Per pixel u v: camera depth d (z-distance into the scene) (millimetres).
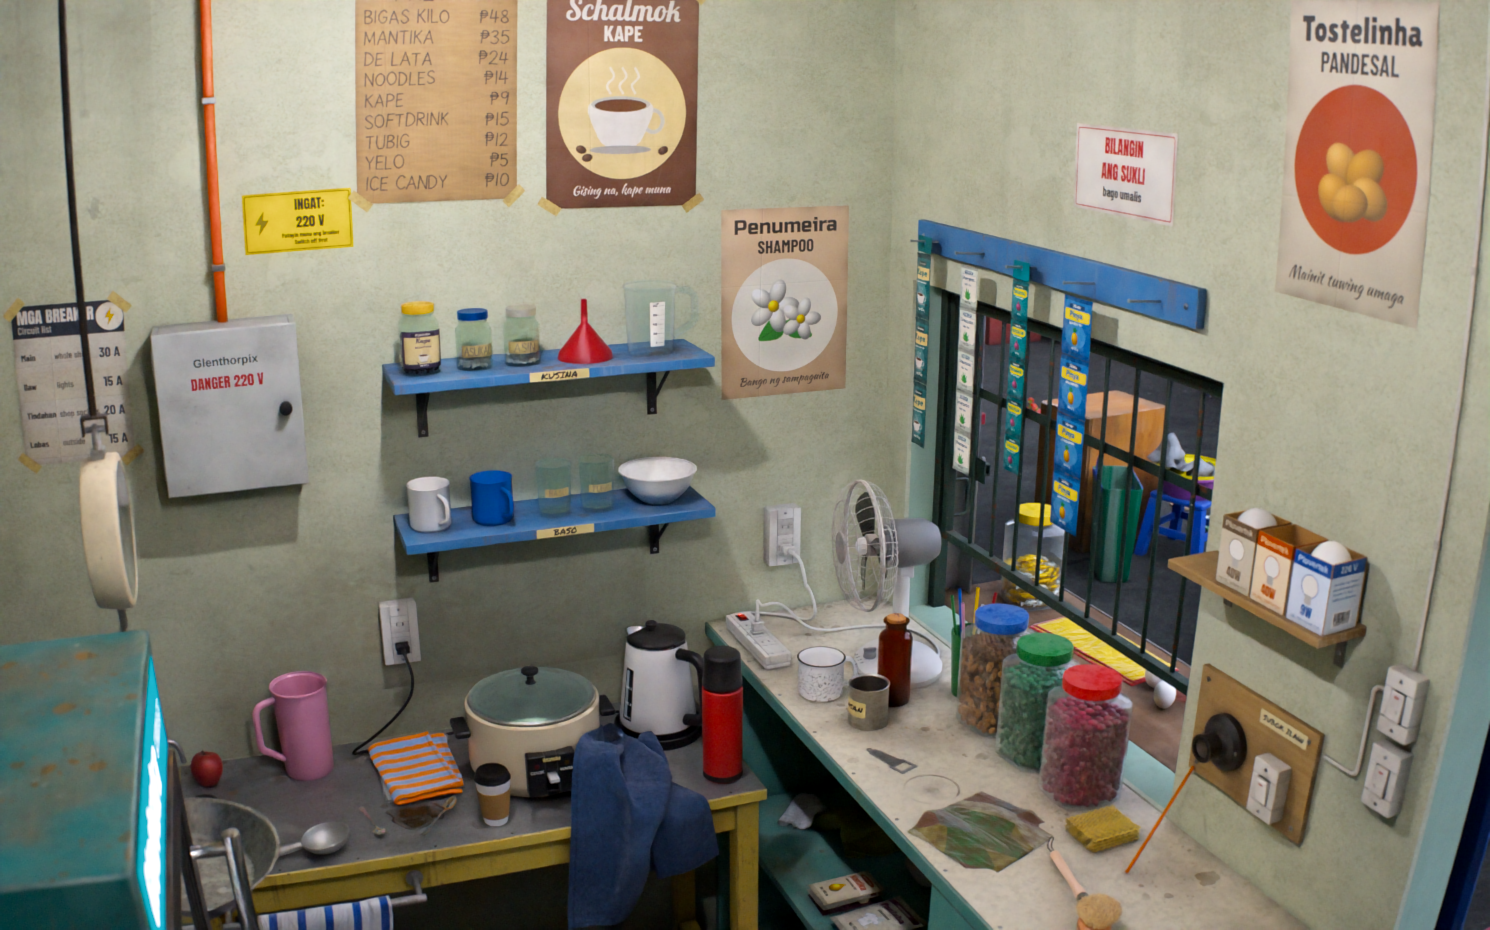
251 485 2315
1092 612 2878
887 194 2741
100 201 2167
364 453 2475
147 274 2234
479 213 2437
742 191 2621
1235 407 1840
